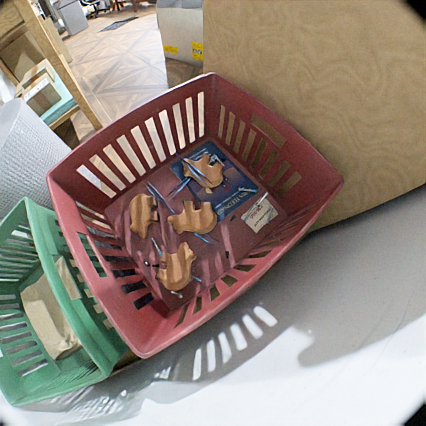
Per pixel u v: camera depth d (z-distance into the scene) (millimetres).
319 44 157
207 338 387
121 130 301
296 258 480
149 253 428
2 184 272
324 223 416
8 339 242
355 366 84
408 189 167
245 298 495
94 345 185
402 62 80
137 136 820
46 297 377
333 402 67
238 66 318
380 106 147
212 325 457
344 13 91
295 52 198
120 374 424
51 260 224
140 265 419
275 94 301
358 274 195
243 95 303
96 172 339
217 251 429
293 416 77
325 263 312
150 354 172
